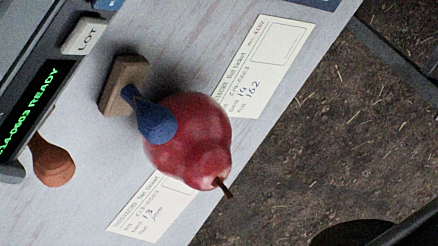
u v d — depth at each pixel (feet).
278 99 3.278
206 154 2.794
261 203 9.292
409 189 10.752
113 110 2.780
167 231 3.385
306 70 3.267
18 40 1.789
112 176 3.046
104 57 2.720
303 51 3.196
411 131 10.009
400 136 9.954
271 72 3.166
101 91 2.788
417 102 9.736
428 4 8.808
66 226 3.070
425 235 0.315
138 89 2.784
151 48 2.800
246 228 9.417
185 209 3.365
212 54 2.960
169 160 2.836
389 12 8.572
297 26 3.098
